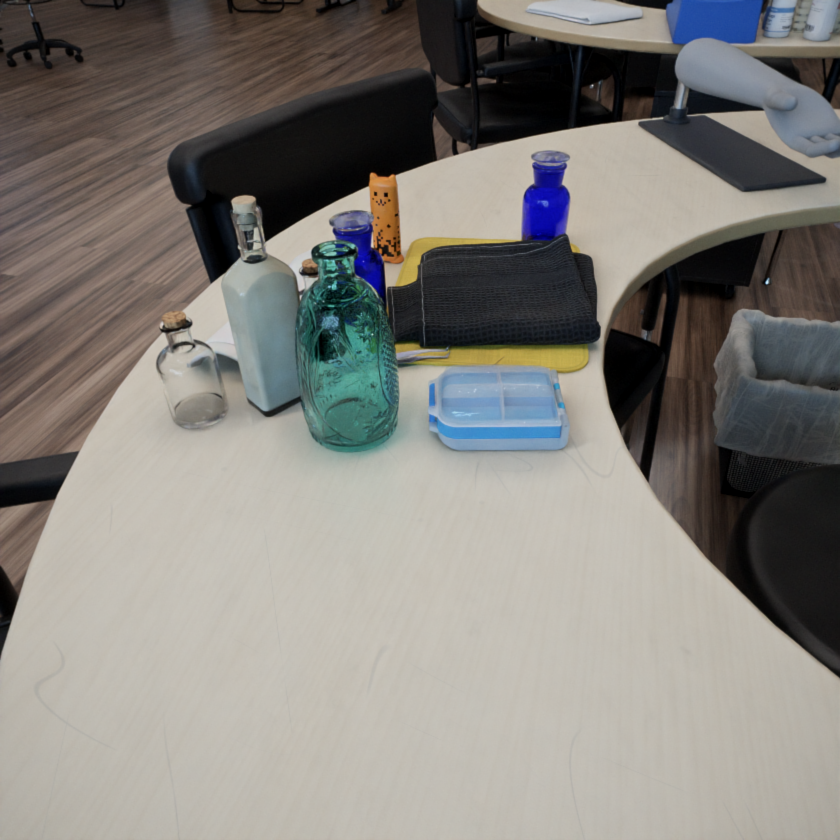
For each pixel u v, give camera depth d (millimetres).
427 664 421
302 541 501
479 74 2158
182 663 426
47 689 416
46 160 3548
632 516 511
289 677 417
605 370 1135
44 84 4847
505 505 524
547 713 395
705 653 422
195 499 538
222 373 675
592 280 772
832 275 2349
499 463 561
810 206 956
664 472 1616
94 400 1904
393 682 412
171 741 388
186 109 4270
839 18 1813
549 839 344
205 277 2476
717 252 2133
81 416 1849
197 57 5471
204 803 362
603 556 483
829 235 2595
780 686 404
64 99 4514
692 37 1801
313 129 1057
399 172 1240
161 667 425
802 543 774
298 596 463
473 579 470
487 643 431
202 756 381
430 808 357
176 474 562
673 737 382
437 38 2313
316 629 442
